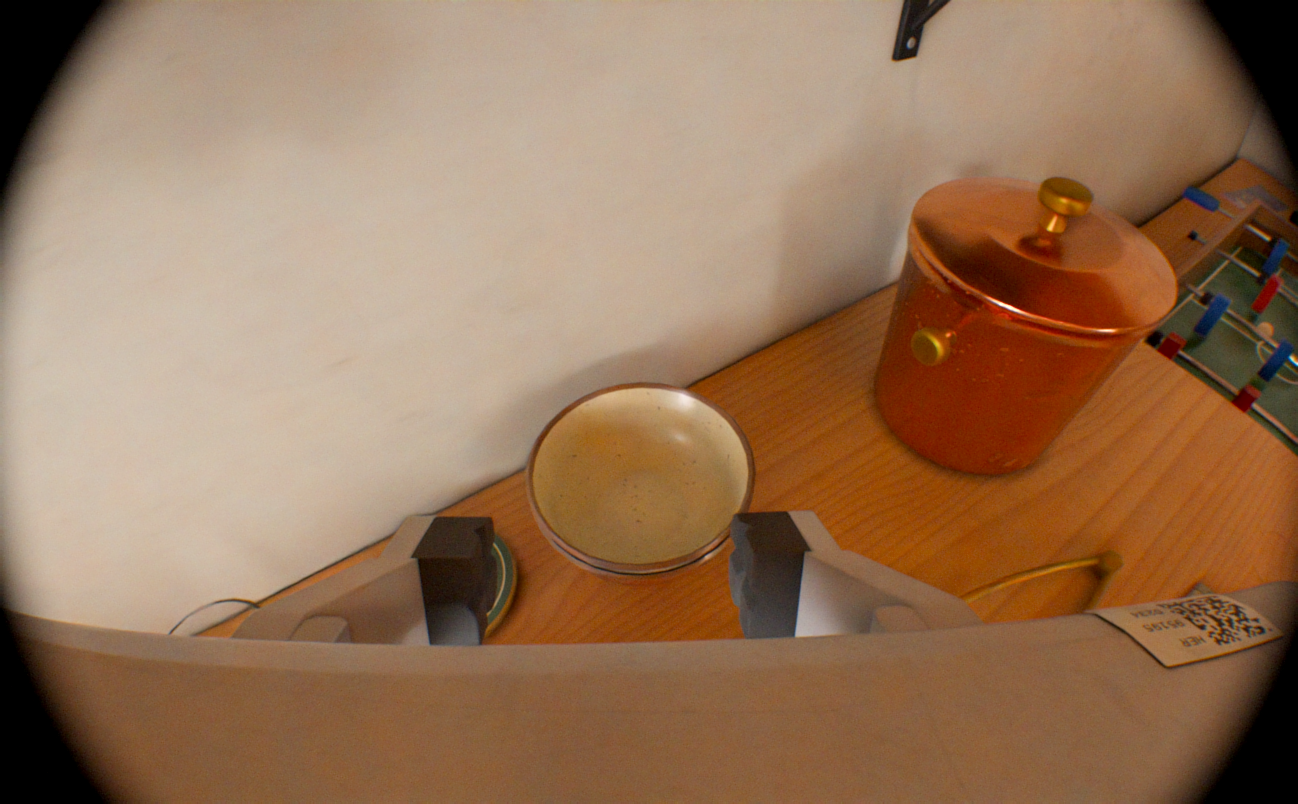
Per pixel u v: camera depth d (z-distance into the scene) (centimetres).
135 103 20.2
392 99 26.1
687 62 33.3
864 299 62.0
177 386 28.4
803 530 10.0
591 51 29.8
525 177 32.5
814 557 9.1
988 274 35.3
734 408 52.3
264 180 25.1
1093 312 33.0
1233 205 111.4
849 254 55.8
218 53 20.9
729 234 44.7
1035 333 34.1
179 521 33.3
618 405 44.5
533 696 5.1
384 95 25.7
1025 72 52.8
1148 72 68.7
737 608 40.2
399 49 24.8
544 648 5.8
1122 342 33.5
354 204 28.2
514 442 46.3
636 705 5.0
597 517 42.8
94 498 29.0
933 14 38.4
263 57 22.0
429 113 27.4
